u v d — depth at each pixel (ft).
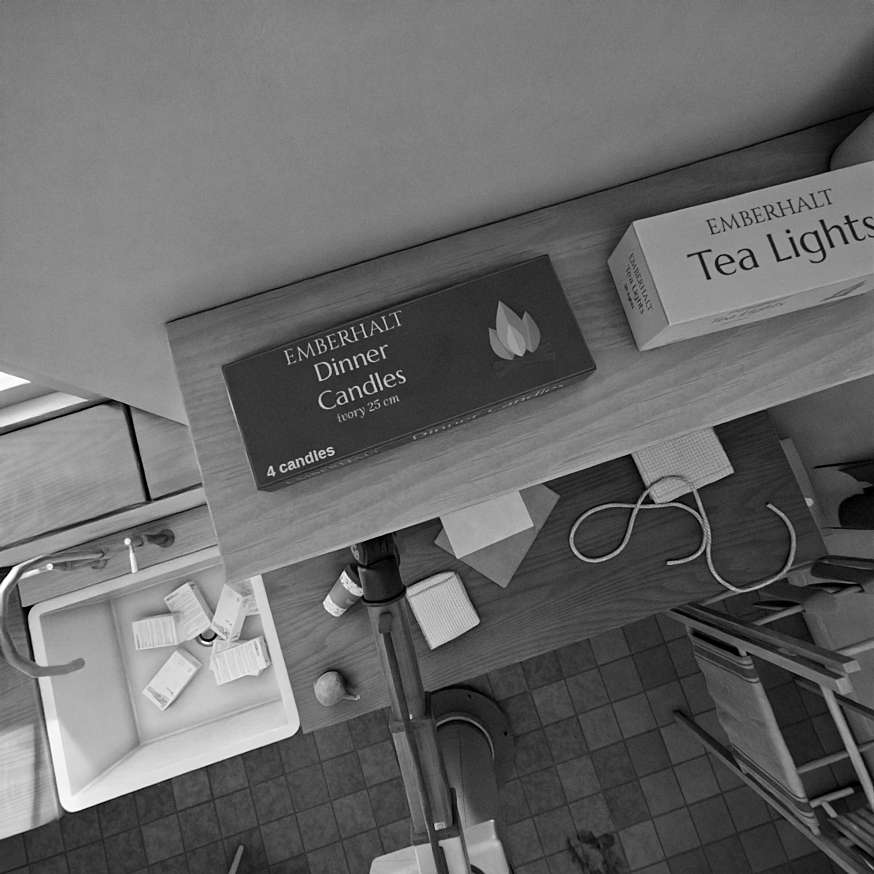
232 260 1.081
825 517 5.469
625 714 6.467
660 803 6.301
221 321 1.223
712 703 6.482
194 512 3.897
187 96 0.695
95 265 0.960
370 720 6.475
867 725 6.138
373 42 0.705
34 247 0.870
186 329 1.220
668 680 6.529
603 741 6.418
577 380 1.160
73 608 4.158
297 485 1.158
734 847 6.221
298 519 1.146
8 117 0.648
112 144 0.730
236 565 1.131
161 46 0.624
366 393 1.096
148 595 4.617
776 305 1.106
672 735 6.424
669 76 0.960
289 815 6.309
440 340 1.114
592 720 6.458
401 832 6.266
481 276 1.137
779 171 1.277
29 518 3.176
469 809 4.292
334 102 0.779
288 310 1.226
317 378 1.102
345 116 0.811
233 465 1.167
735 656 4.285
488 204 1.186
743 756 4.768
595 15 0.778
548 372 1.101
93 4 0.560
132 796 6.351
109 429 3.264
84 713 3.942
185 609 4.486
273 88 0.724
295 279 1.236
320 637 3.746
